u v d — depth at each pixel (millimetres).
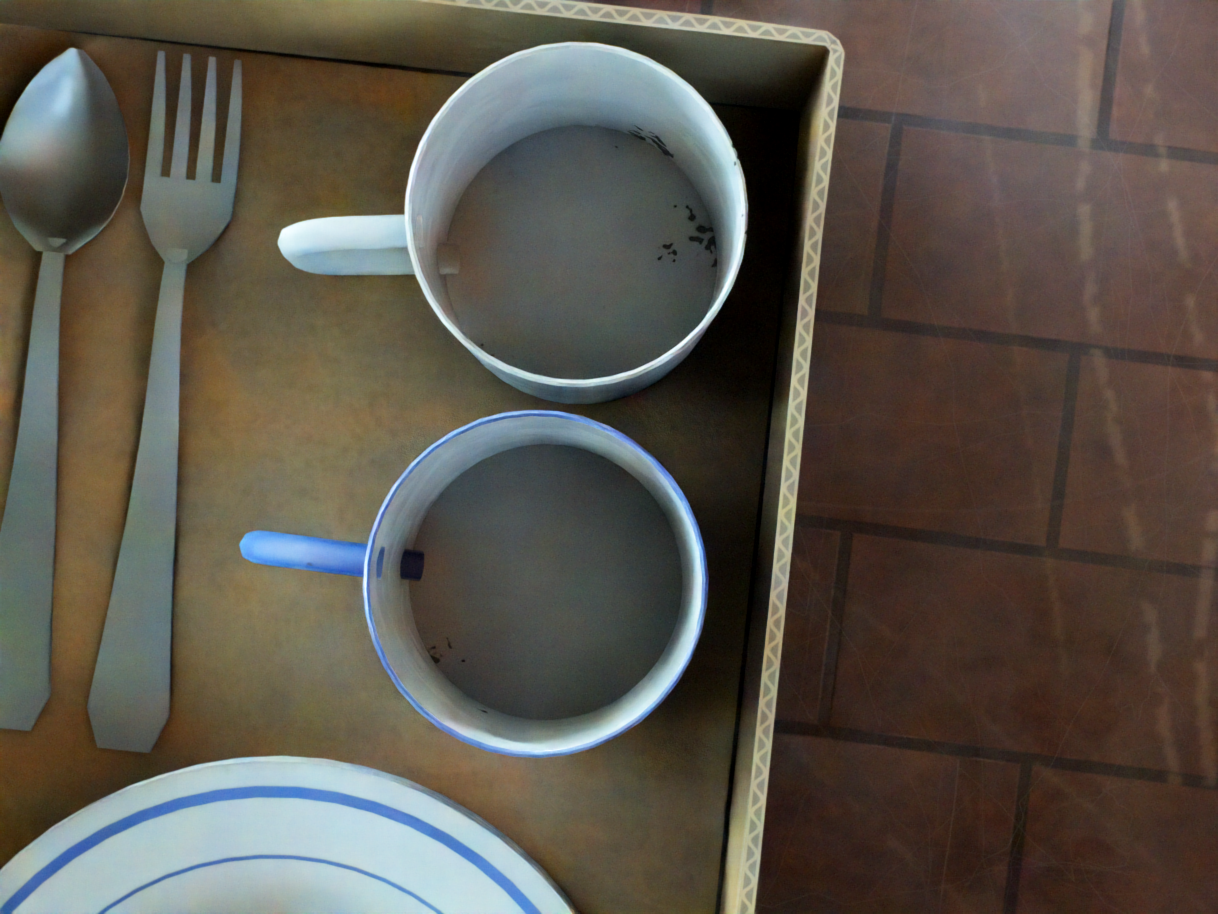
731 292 675
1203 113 681
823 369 678
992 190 680
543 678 665
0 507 672
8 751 669
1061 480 677
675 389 674
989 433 678
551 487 667
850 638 675
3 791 669
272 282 674
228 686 670
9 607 668
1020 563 676
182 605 671
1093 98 681
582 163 670
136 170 675
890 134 681
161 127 673
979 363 678
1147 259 680
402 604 645
